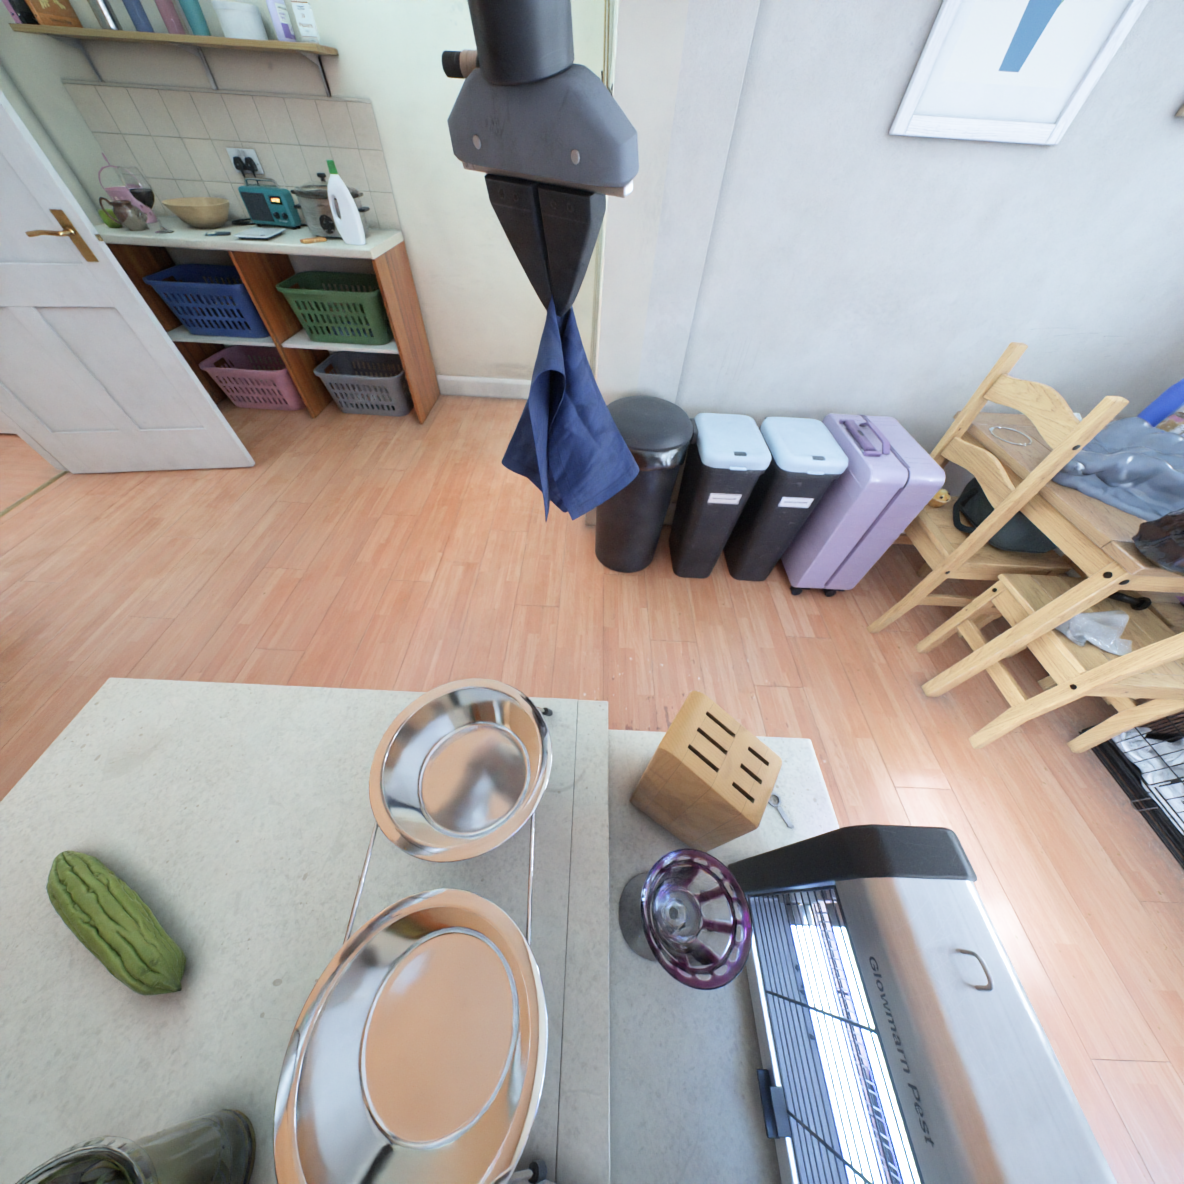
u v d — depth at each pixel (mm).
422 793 409
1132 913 1144
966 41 957
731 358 1522
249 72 1873
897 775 1362
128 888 356
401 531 2031
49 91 1936
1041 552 1387
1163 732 1503
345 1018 286
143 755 447
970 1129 195
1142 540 976
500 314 2598
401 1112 278
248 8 1663
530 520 2126
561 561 1942
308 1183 225
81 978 334
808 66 999
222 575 1799
